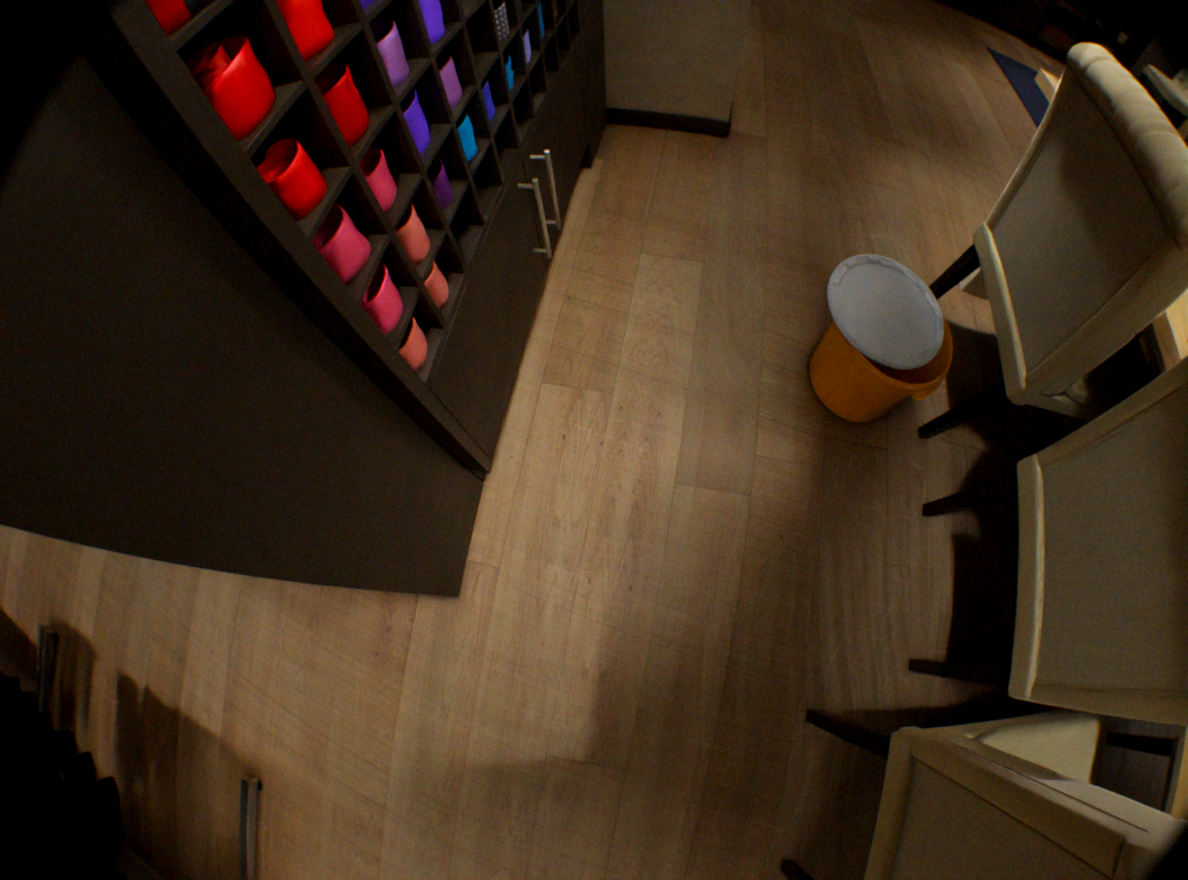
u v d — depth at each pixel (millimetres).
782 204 1488
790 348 1318
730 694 1052
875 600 1110
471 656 1080
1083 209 593
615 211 1471
